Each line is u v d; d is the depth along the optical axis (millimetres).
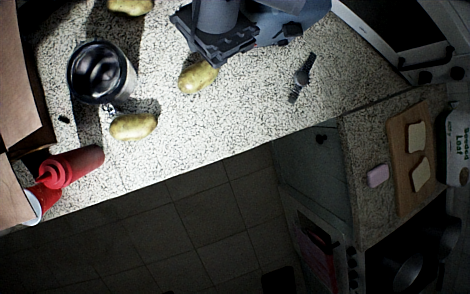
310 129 781
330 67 523
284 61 495
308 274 1414
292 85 507
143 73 434
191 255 1466
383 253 672
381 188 614
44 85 387
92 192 439
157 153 462
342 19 499
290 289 1699
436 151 669
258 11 285
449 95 651
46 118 385
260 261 1591
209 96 470
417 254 633
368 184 583
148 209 1366
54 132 405
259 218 1537
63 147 414
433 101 634
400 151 590
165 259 1430
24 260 1192
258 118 499
